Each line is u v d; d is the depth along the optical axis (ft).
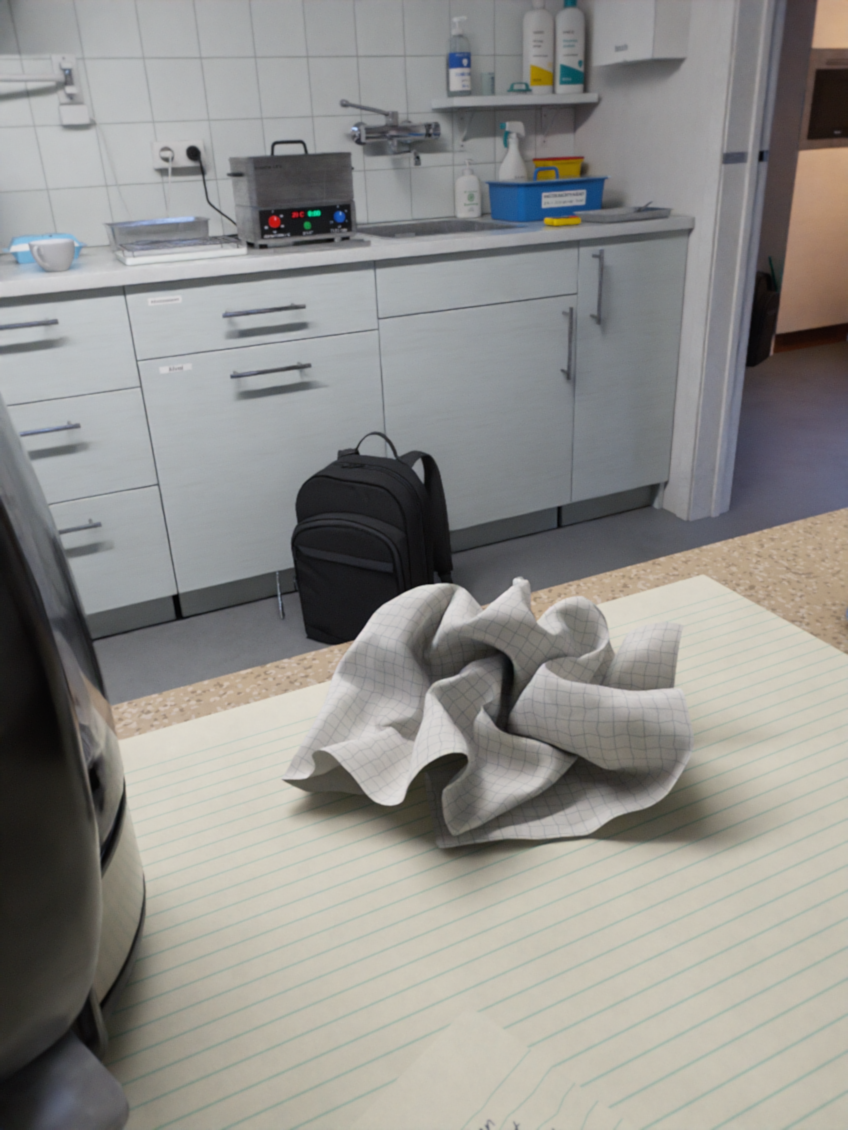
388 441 7.048
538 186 8.403
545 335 8.152
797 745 1.129
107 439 6.820
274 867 0.976
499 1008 0.807
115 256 7.053
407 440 7.941
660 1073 0.746
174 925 0.909
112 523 7.077
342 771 1.085
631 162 8.932
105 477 6.920
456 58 8.462
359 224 9.011
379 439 7.818
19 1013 0.441
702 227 8.201
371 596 6.903
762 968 0.834
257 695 1.283
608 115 9.088
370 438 7.776
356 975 0.845
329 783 1.071
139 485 7.058
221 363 6.979
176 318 6.709
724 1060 0.754
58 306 6.334
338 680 1.228
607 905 0.909
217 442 7.201
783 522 9.191
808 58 13.753
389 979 0.840
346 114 8.556
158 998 0.831
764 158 8.018
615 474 9.123
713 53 7.696
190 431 7.073
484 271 7.654
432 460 7.204
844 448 11.166
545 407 8.446
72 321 6.409
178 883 0.960
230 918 0.914
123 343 6.613
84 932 0.446
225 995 0.831
